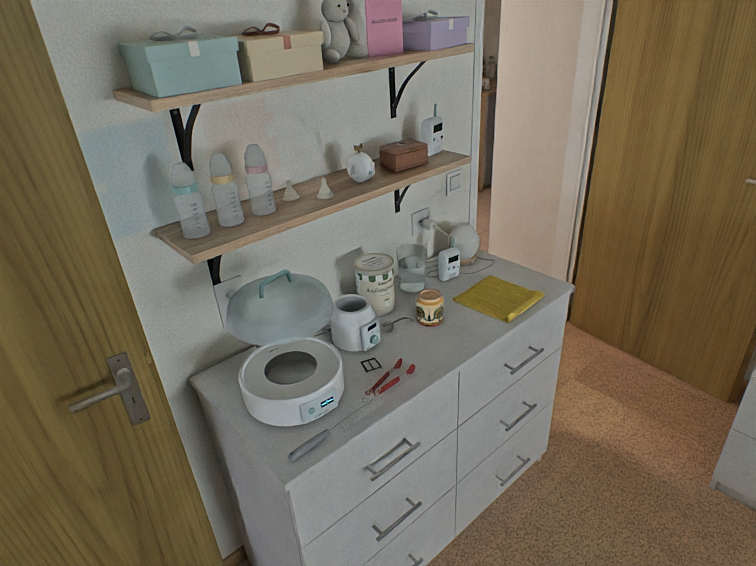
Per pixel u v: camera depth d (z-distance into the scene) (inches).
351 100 59.77
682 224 90.40
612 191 99.16
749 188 80.15
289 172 57.59
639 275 100.45
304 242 62.32
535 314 64.02
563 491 81.00
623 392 99.04
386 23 51.44
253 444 48.21
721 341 91.71
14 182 36.54
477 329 61.82
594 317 112.65
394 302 66.47
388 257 65.21
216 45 39.29
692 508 77.18
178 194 44.93
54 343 42.18
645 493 79.84
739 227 83.15
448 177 75.22
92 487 49.06
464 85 71.29
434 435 58.75
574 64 98.97
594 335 114.29
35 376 42.24
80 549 50.78
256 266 58.97
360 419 49.44
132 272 49.83
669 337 99.67
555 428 92.25
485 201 187.04
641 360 106.75
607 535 74.30
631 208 97.15
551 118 106.66
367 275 62.72
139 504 52.97
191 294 54.78
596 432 90.90
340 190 55.72
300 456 46.64
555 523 76.39
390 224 71.05
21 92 34.92
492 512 78.57
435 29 53.09
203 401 57.89
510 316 62.62
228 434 54.65
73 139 38.63
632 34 86.60
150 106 37.94
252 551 69.23
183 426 59.88
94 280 42.22
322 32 48.06
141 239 49.32
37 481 45.62
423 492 61.66
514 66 108.64
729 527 74.25
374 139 64.02
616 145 95.41
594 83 95.08
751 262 83.44
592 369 105.25
